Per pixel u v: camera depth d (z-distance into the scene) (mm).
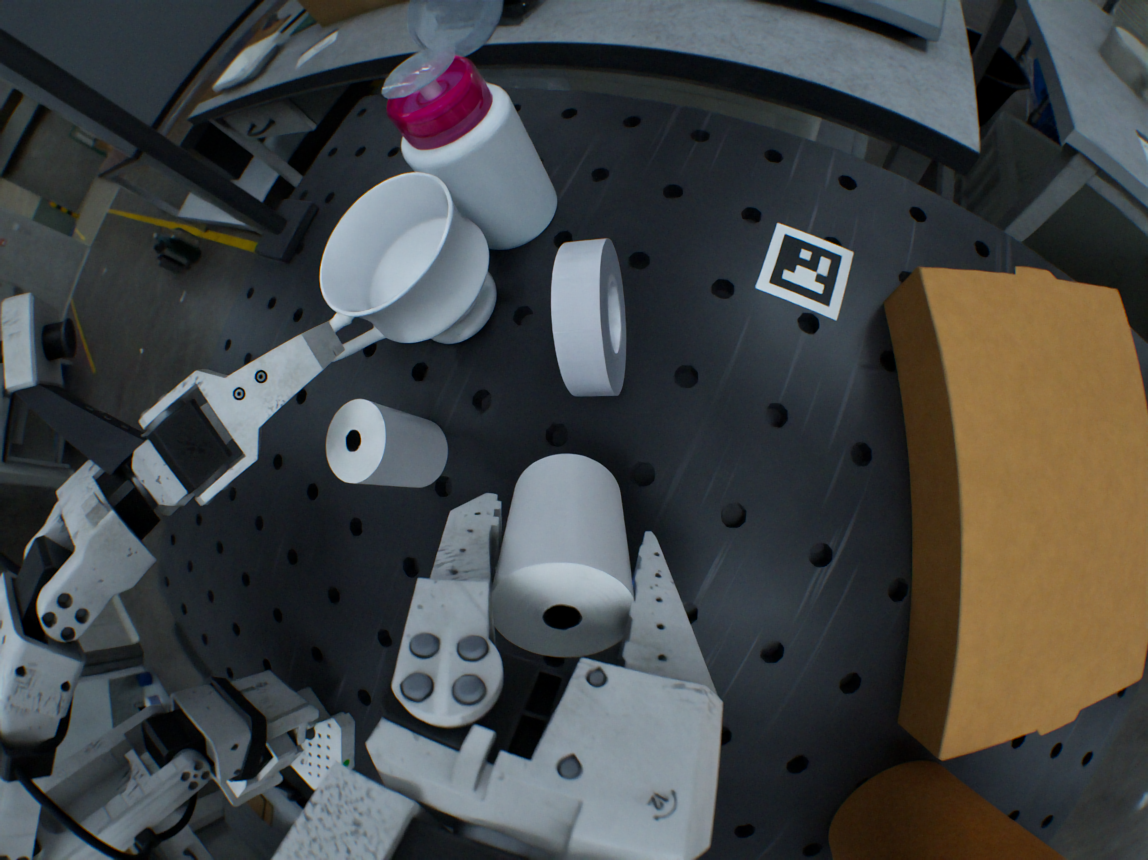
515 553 114
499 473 232
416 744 65
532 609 112
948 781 125
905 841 101
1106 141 175
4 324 58
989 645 122
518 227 230
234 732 149
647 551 129
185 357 1543
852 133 752
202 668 290
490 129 163
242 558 279
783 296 208
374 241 207
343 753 222
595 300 156
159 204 1344
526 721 75
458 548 119
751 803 174
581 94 259
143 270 1982
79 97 88
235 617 276
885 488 184
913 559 173
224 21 623
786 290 208
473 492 235
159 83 580
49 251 2497
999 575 125
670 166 234
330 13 493
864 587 180
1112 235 463
